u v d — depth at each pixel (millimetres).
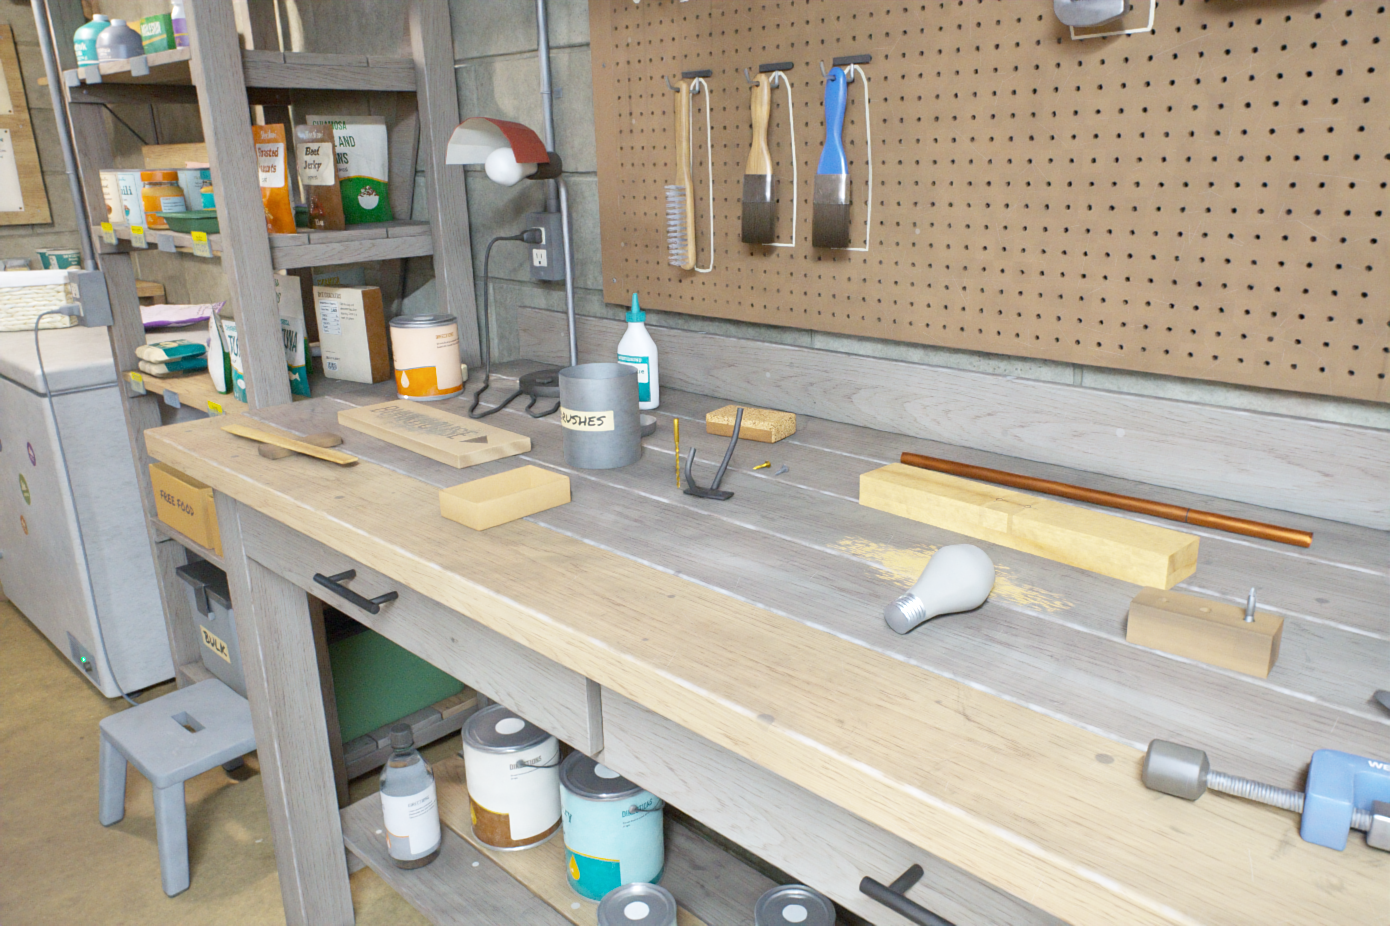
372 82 1862
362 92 2217
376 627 1267
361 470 1307
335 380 2122
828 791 689
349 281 2244
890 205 1339
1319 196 1004
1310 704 723
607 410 1269
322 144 1867
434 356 1652
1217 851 577
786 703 738
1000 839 598
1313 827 578
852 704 735
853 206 1379
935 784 642
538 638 898
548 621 881
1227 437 1115
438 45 1899
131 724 2017
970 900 704
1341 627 838
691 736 878
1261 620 773
